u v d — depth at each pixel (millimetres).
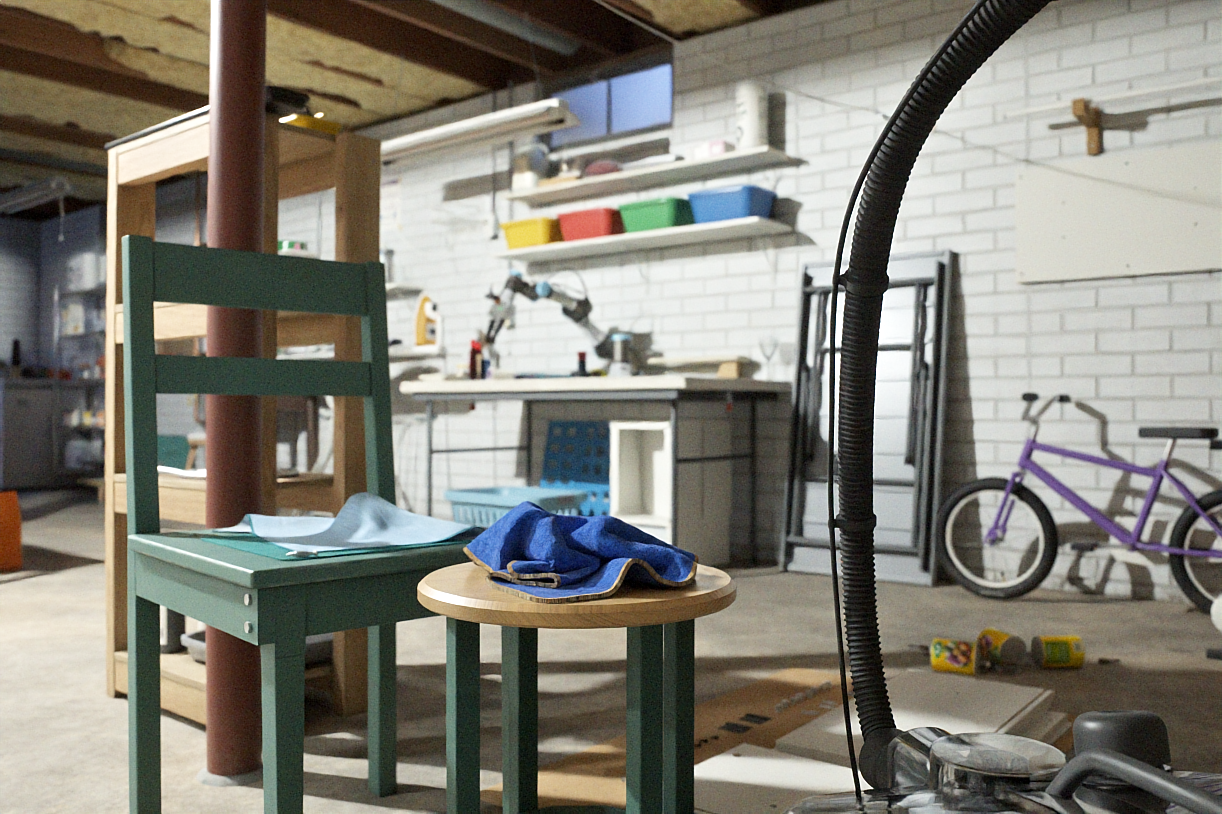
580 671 2406
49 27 4701
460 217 5184
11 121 6055
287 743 1097
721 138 4358
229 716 1664
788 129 4154
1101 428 3395
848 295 838
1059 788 630
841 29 4007
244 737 1674
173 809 1547
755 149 4019
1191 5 3226
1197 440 3213
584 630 2858
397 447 5639
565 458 4846
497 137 4438
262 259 1525
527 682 1125
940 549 3412
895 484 3693
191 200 7139
